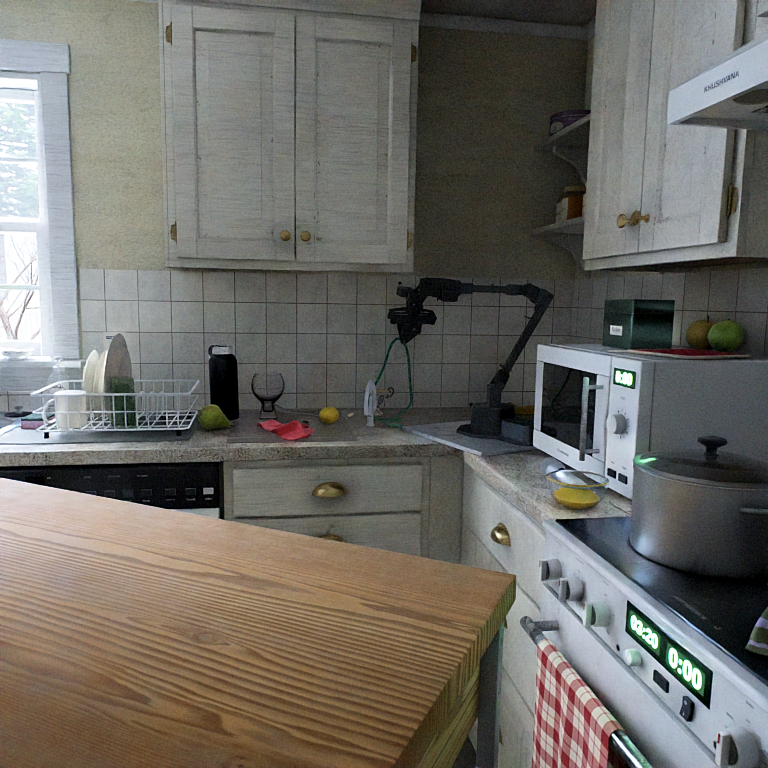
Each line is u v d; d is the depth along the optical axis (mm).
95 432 1909
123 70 2175
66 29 2132
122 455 1719
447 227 2421
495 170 2423
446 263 2438
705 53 1266
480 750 817
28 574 770
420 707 531
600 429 1413
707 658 749
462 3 2210
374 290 2398
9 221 2278
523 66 2390
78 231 2217
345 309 2390
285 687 555
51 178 2165
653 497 997
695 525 950
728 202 1215
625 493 1315
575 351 1527
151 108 2204
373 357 2429
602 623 979
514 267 2483
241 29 1912
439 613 692
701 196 1284
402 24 1984
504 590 750
